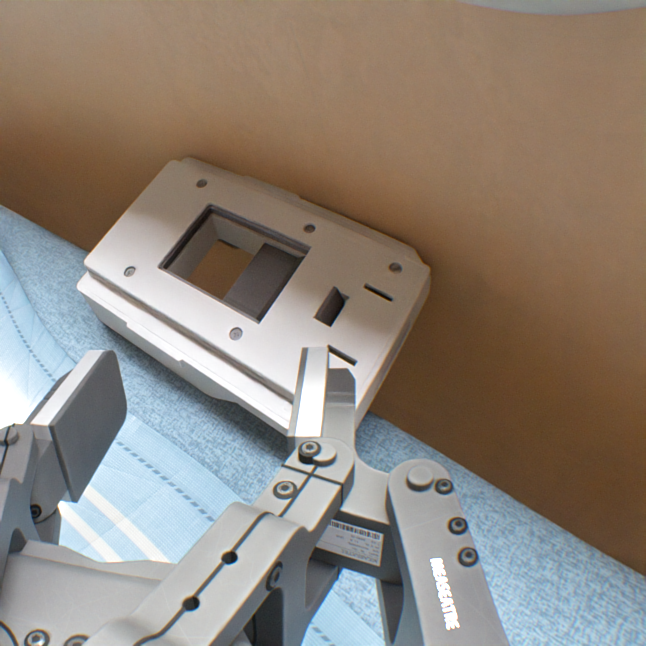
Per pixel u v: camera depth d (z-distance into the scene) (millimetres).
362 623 141
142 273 216
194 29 183
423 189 160
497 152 123
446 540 68
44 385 245
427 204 163
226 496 184
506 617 121
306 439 101
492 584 129
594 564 117
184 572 71
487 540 137
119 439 214
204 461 197
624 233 103
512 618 120
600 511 183
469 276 169
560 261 127
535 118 104
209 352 193
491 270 157
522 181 122
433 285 189
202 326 193
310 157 193
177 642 61
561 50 87
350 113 161
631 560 190
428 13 109
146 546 185
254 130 205
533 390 176
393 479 83
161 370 227
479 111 119
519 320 160
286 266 201
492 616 54
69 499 132
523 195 125
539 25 87
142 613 66
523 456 209
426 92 130
